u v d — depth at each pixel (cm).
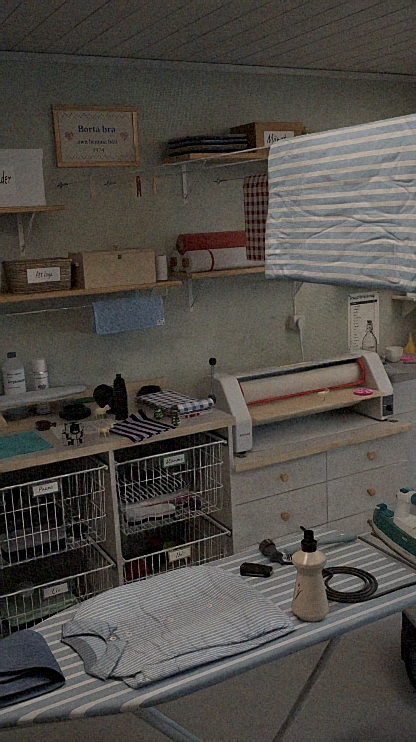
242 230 325.7
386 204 127.8
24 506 273.9
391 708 246.2
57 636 140.9
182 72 311.1
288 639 136.1
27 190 262.4
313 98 344.8
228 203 332.1
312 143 144.9
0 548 246.2
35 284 274.7
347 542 174.3
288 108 339.1
